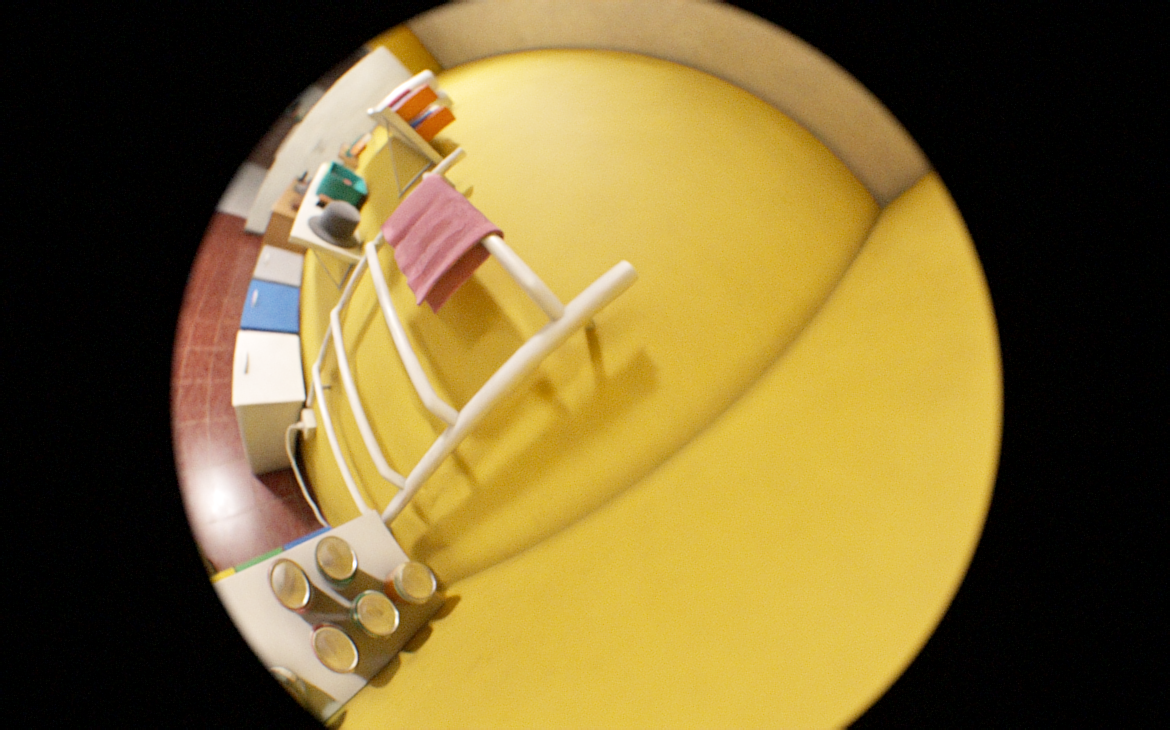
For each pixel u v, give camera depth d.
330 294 0.444
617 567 0.157
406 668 0.096
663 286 0.279
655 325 0.284
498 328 0.322
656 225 0.273
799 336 0.241
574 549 0.237
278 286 0.361
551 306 0.220
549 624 0.128
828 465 0.082
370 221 0.395
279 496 0.370
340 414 0.432
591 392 0.303
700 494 0.170
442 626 0.191
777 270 0.244
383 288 0.254
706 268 0.266
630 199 0.276
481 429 0.335
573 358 0.305
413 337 0.355
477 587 0.287
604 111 0.262
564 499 0.318
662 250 0.275
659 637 0.073
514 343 0.318
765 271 0.248
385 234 0.236
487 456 0.336
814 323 0.221
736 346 0.267
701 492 0.171
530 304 0.311
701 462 0.216
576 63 0.242
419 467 0.278
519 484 0.330
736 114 0.201
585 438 0.308
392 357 0.369
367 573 0.199
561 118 0.279
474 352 0.331
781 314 0.249
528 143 0.296
